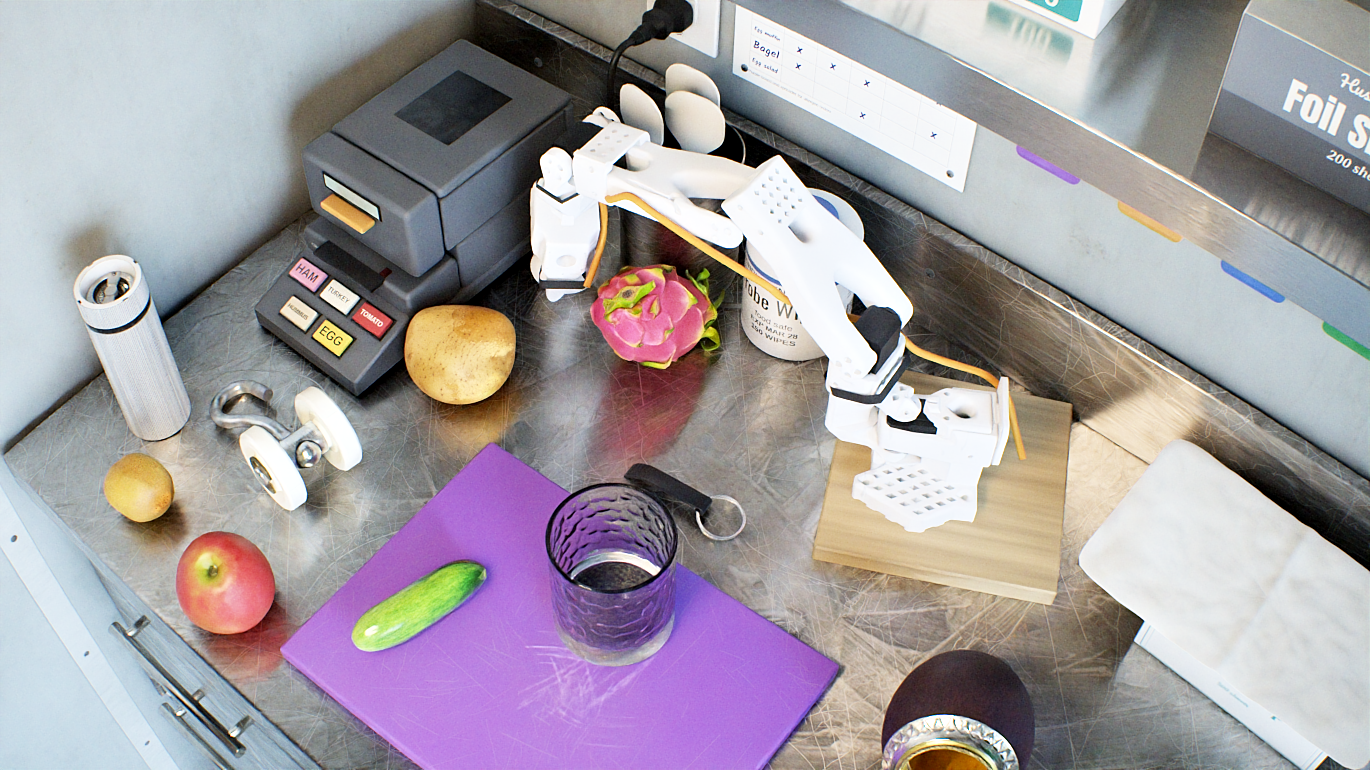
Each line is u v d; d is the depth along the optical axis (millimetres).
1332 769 862
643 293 997
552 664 910
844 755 883
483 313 1031
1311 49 536
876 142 1031
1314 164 573
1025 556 955
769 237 880
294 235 1168
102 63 926
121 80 950
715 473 1019
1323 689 829
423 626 908
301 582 960
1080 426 1045
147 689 1368
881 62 659
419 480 1014
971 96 634
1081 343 995
